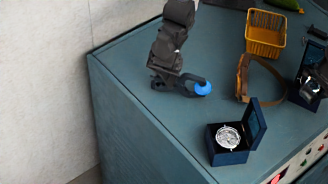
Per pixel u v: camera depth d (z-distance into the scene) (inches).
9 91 63.42
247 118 51.11
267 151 52.06
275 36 61.59
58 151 79.41
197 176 52.66
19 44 58.62
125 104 60.24
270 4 65.53
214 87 57.85
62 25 60.40
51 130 74.46
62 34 61.53
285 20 59.03
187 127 55.06
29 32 58.15
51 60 63.80
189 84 58.51
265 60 59.50
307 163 60.40
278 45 60.25
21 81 63.39
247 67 58.06
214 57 60.58
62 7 58.21
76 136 79.34
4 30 55.71
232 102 56.32
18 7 54.42
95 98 68.80
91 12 61.57
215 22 64.21
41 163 79.04
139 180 70.34
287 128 53.41
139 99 58.09
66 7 58.57
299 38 61.21
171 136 54.63
